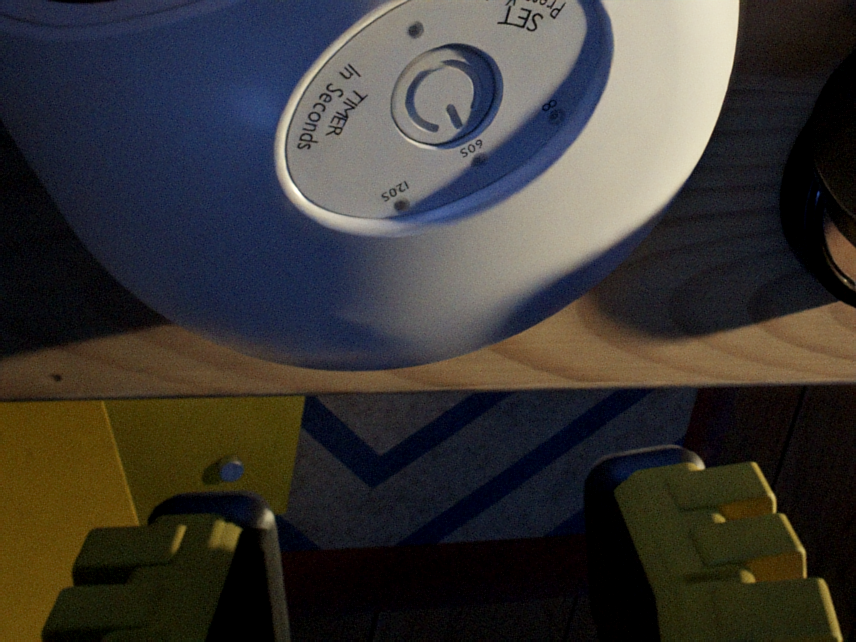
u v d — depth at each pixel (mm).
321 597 1433
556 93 347
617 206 366
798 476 1604
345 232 339
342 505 1404
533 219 355
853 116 425
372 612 1469
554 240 361
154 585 186
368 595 1452
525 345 450
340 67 326
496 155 347
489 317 367
